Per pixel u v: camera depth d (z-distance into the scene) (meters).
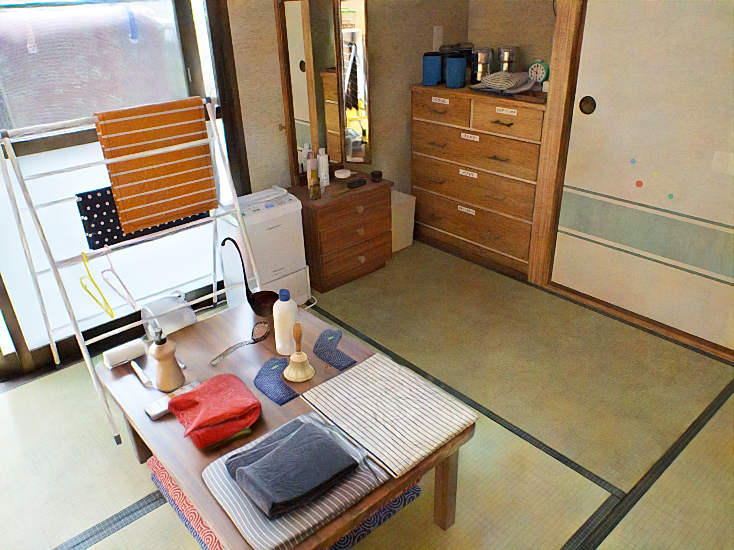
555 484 1.625
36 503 1.628
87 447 1.820
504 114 2.545
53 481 1.699
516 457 1.720
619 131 2.172
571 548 1.443
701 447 1.730
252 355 1.631
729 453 1.705
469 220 2.909
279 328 1.584
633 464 1.680
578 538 1.468
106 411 1.782
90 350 2.300
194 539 1.505
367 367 1.546
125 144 1.784
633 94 2.089
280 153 2.561
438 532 1.498
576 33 2.161
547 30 2.746
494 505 1.568
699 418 1.841
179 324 2.014
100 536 1.523
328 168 2.609
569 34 2.159
